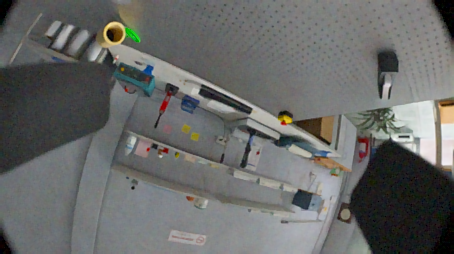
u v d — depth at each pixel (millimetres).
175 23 500
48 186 935
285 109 916
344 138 1944
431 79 229
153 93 1423
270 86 734
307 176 2157
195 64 761
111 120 1225
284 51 480
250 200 1755
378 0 179
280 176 1944
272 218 1871
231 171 1534
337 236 2219
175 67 881
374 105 506
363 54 334
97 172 1142
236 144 1725
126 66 991
